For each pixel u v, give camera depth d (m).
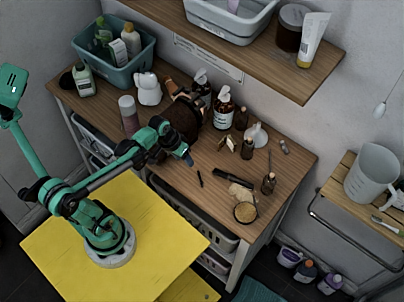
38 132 1.636
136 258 1.089
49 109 1.614
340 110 1.067
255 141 1.273
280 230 1.862
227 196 1.196
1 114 0.943
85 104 1.372
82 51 1.327
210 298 1.805
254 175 1.234
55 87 1.413
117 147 0.871
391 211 1.044
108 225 0.918
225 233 1.514
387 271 1.450
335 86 1.019
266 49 0.910
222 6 0.984
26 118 1.530
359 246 1.290
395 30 0.788
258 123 1.244
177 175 1.231
